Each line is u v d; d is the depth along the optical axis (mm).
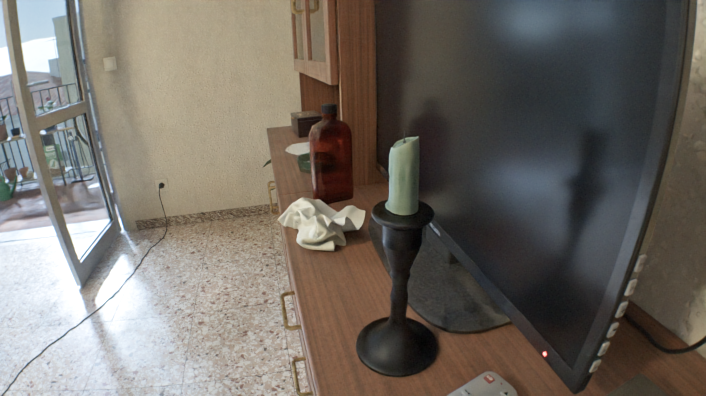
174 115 2022
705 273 309
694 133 314
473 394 303
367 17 725
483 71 364
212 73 1992
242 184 2287
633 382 254
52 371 1074
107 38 1753
